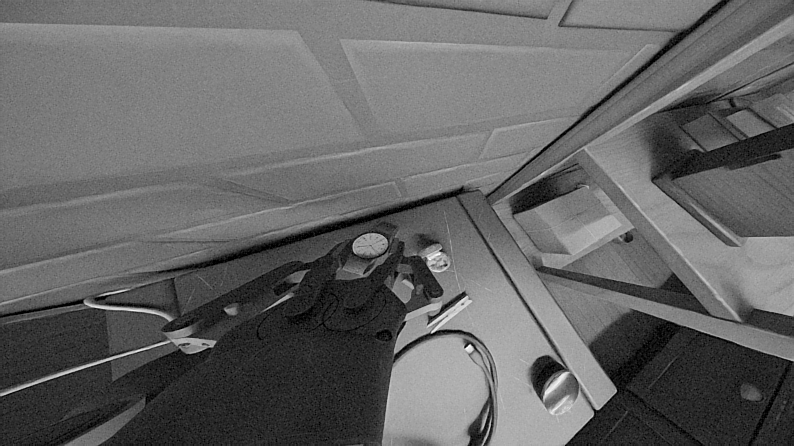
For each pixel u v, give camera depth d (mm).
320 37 62
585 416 225
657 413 695
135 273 194
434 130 136
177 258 193
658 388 761
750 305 183
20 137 58
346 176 150
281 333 78
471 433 196
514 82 116
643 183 220
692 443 594
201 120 72
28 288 144
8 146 59
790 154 146
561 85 137
